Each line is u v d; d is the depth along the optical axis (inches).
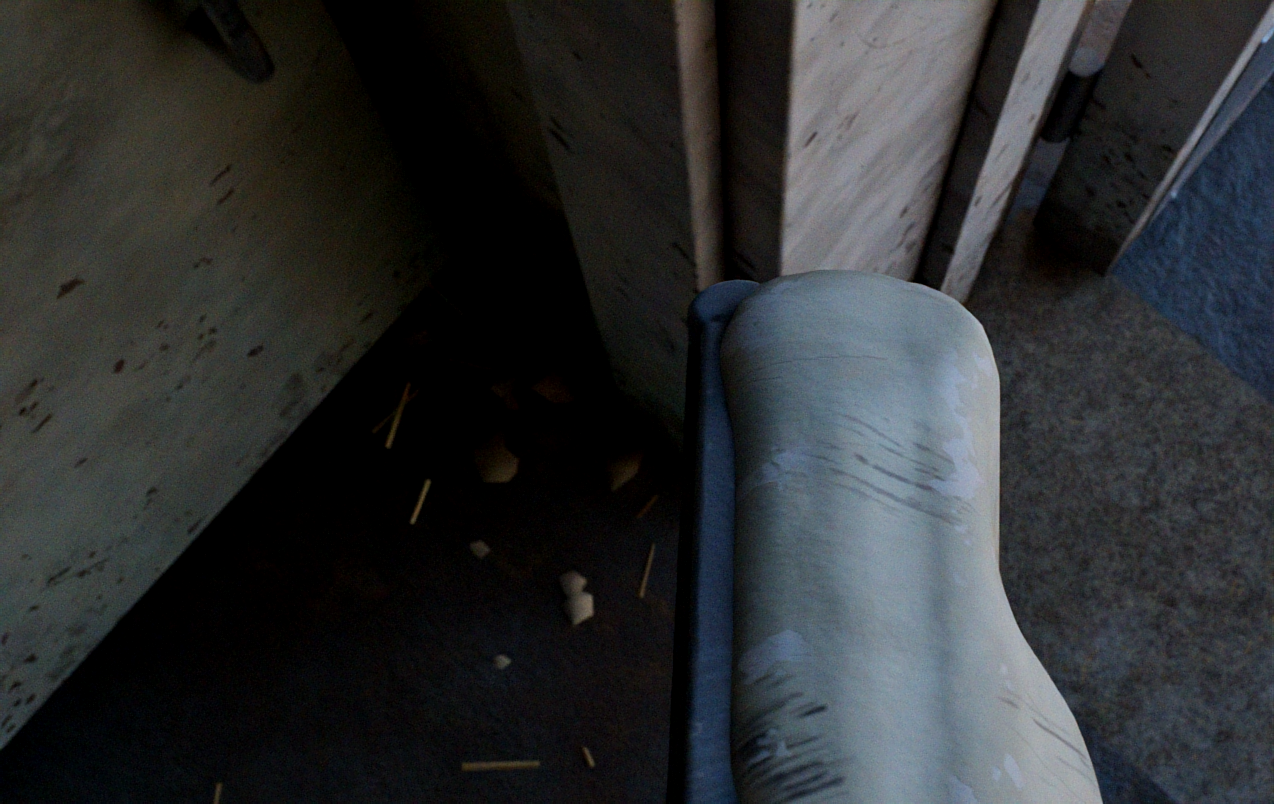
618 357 44.50
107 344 35.90
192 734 50.09
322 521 50.85
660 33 22.80
